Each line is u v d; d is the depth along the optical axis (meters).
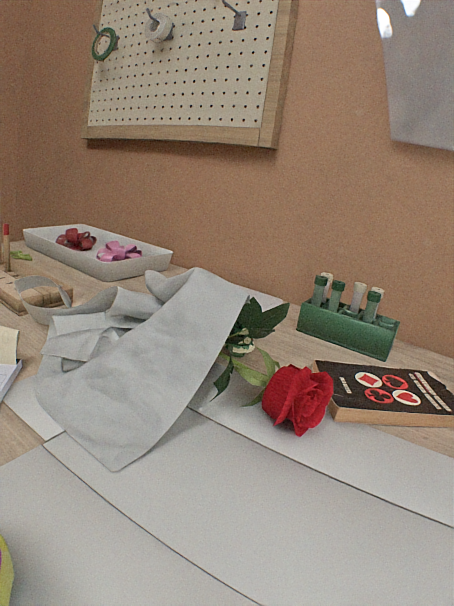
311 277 0.634
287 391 0.294
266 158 0.629
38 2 0.916
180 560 0.181
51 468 0.228
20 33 0.959
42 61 0.950
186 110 0.671
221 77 0.611
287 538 0.204
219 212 0.712
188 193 0.744
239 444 0.286
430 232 0.504
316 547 0.199
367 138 0.523
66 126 0.934
